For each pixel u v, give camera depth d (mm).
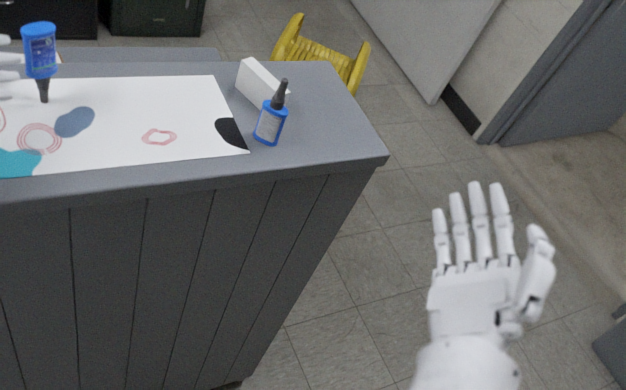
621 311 2285
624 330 2020
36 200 585
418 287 2083
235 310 1106
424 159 2615
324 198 876
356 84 1440
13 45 2226
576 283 2388
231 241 864
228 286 998
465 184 2592
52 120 657
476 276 462
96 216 670
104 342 972
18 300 749
